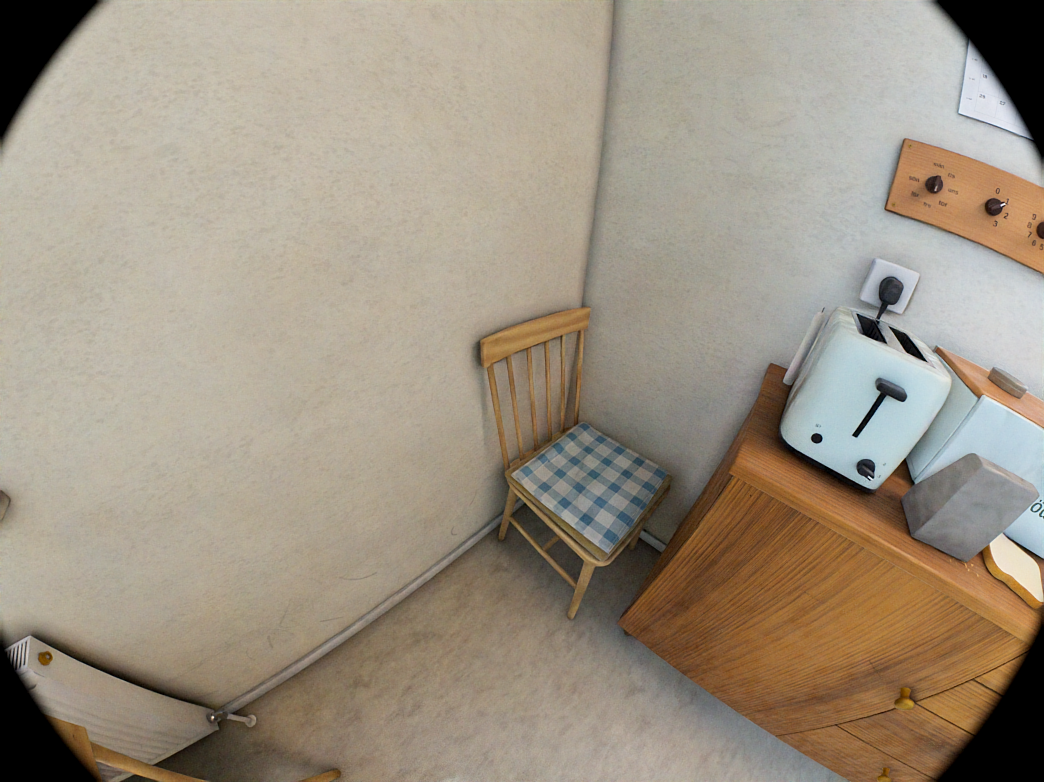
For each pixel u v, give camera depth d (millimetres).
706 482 871
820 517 301
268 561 525
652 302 793
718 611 481
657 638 647
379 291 491
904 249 362
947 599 191
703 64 460
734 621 460
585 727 643
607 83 611
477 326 686
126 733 254
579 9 454
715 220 602
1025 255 192
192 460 366
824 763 360
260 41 215
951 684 173
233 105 237
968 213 249
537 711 681
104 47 107
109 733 222
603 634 862
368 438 600
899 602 241
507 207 597
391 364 569
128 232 218
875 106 295
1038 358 214
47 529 208
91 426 245
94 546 267
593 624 890
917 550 226
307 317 424
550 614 919
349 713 631
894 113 278
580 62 531
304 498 541
